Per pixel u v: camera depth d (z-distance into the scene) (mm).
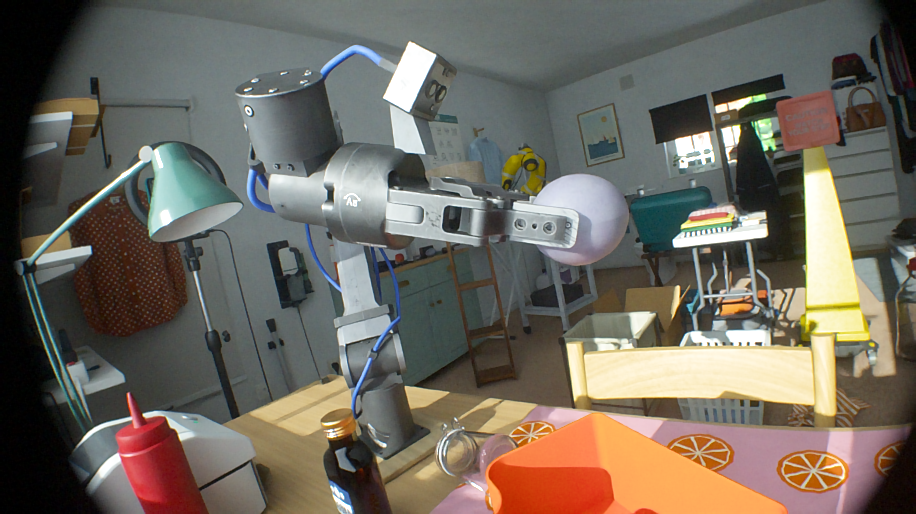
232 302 2083
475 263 3770
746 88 4035
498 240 229
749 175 3690
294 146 258
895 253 2791
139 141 1771
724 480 211
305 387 883
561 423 535
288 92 239
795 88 3782
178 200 452
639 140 4819
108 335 1586
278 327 2266
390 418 536
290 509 449
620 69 4790
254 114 243
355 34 2770
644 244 3028
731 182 4157
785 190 4014
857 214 3352
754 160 3669
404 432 545
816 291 1795
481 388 2446
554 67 4407
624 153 4951
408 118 266
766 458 370
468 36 3205
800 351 507
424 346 2584
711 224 1946
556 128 5410
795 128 1821
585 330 1987
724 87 4178
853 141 3272
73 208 1455
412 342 2509
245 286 2149
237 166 2186
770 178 3598
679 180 4636
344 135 2790
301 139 258
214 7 2026
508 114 4583
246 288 2152
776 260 3795
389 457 518
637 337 1618
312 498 466
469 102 4013
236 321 2086
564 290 3162
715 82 4220
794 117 1814
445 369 2888
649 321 1768
